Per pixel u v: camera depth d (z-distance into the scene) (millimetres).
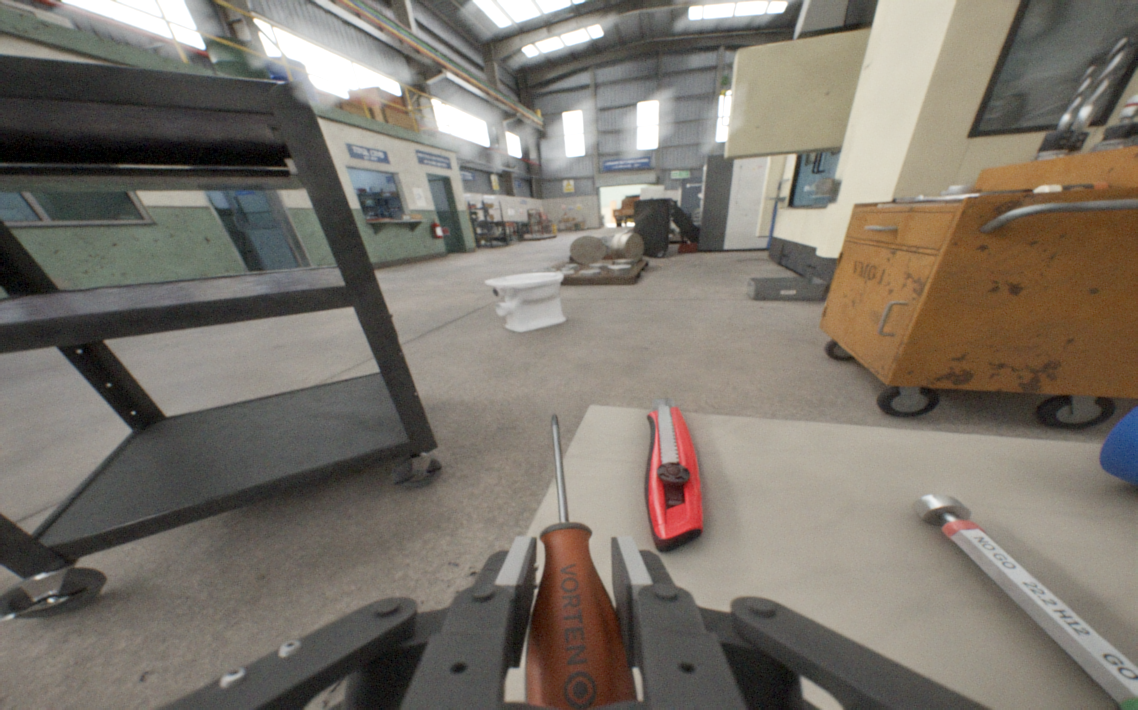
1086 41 2250
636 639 84
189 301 633
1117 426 198
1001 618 158
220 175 749
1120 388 919
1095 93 1011
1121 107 1574
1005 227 811
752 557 192
